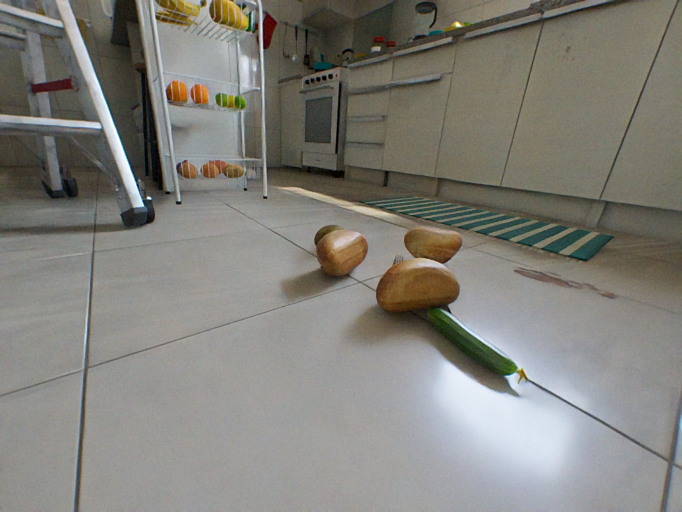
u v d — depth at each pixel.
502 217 1.303
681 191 1.002
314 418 0.298
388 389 0.340
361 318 0.478
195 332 0.420
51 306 0.459
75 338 0.392
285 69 2.981
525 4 1.705
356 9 2.732
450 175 1.672
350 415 0.304
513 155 1.395
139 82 1.813
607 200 1.156
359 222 1.087
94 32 2.080
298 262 0.689
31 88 0.943
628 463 0.273
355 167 2.390
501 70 1.372
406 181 2.001
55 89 0.860
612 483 0.255
